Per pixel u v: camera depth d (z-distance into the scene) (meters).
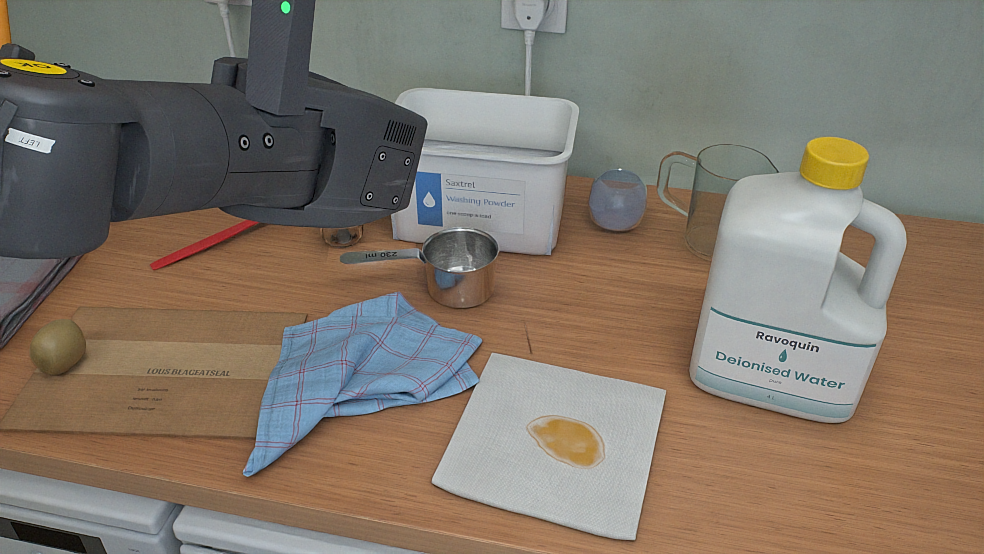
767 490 0.674
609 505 0.652
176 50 1.131
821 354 0.686
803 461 0.699
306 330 0.815
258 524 0.702
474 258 0.903
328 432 0.720
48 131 0.315
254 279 0.894
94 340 0.808
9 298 0.832
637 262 0.926
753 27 0.947
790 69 0.966
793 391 0.718
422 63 1.063
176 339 0.810
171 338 0.811
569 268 0.915
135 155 0.364
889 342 0.821
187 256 0.927
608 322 0.842
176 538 0.747
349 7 1.039
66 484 0.734
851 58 0.944
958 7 0.889
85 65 1.178
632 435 0.710
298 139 0.449
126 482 0.692
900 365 0.795
